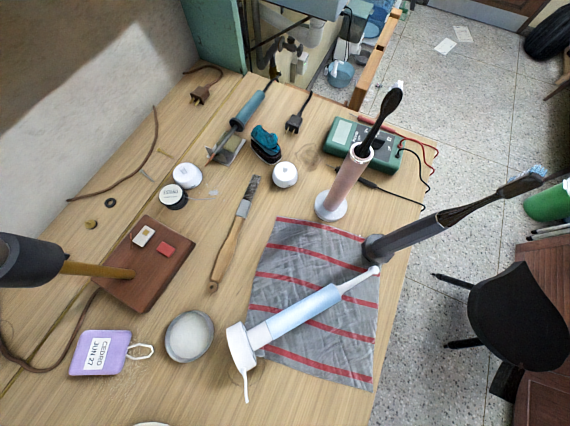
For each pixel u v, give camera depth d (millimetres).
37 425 289
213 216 401
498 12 2010
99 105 381
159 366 318
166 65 469
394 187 439
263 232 395
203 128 470
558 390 882
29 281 190
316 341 337
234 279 364
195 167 405
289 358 327
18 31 266
